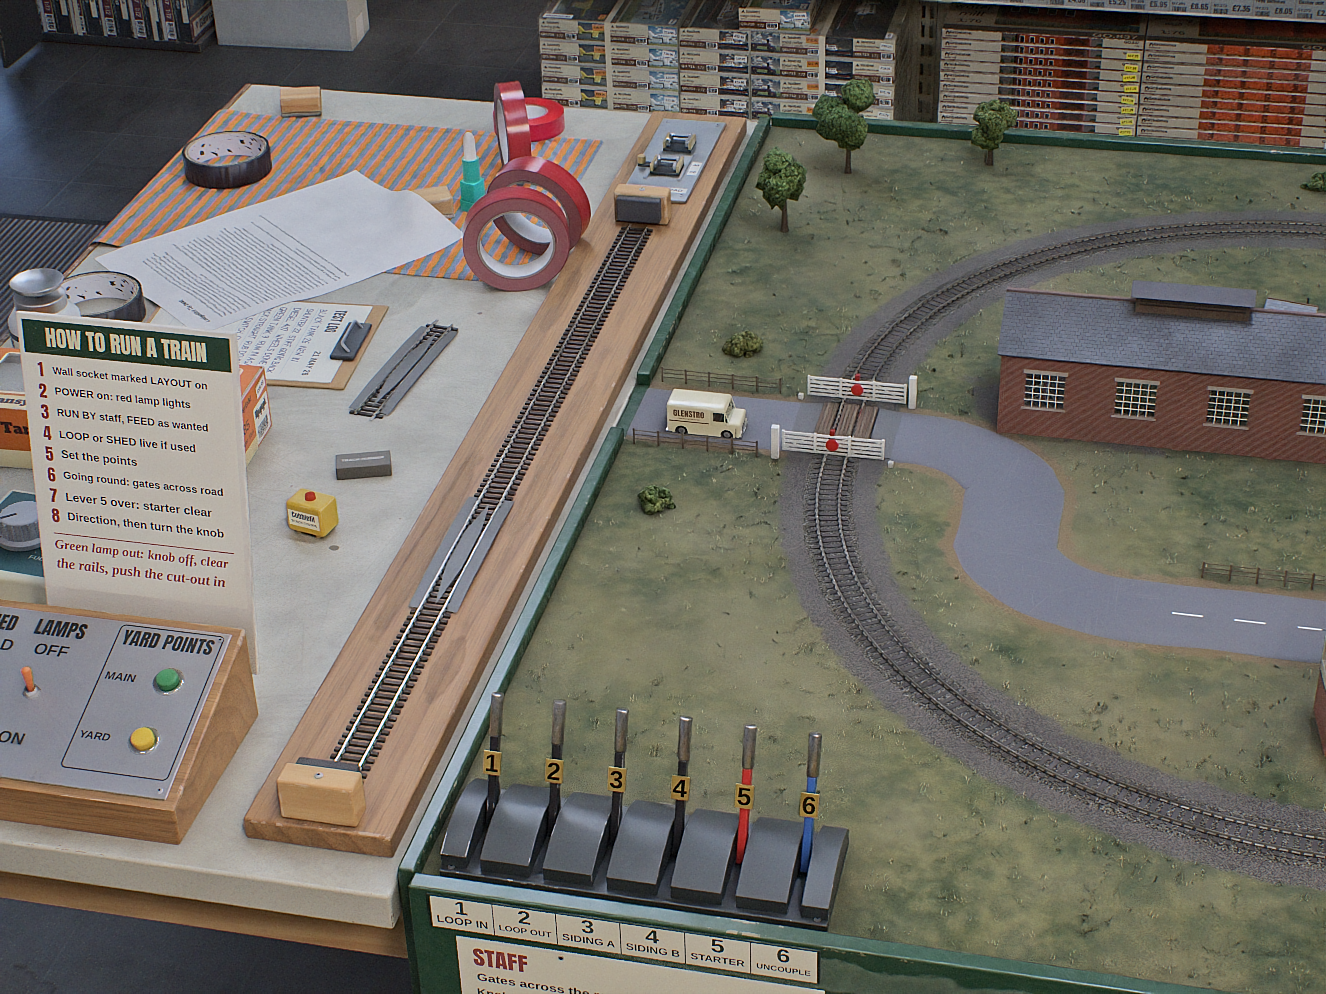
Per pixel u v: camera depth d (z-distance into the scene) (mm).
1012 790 1526
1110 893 1441
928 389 1967
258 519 1826
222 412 1529
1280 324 1834
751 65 3796
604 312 2060
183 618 1603
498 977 1472
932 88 3985
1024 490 1828
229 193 2329
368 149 2411
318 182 2346
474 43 4864
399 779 1525
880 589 1722
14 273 4008
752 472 1863
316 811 1485
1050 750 1553
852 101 2280
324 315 2100
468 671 1622
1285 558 1743
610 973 1446
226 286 2159
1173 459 1864
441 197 2258
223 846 1501
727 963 1417
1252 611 1685
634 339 2019
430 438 1922
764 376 1993
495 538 1762
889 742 1571
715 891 1429
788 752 1565
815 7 3778
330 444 1918
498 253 2203
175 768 1505
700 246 2180
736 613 1701
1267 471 1844
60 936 2631
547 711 1609
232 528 1564
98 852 1500
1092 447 1881
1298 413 1833
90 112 4607
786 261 2174
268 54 4841
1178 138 3677
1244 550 1752
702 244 2183
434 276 2166
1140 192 2277
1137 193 2276
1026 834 1489
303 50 4855
